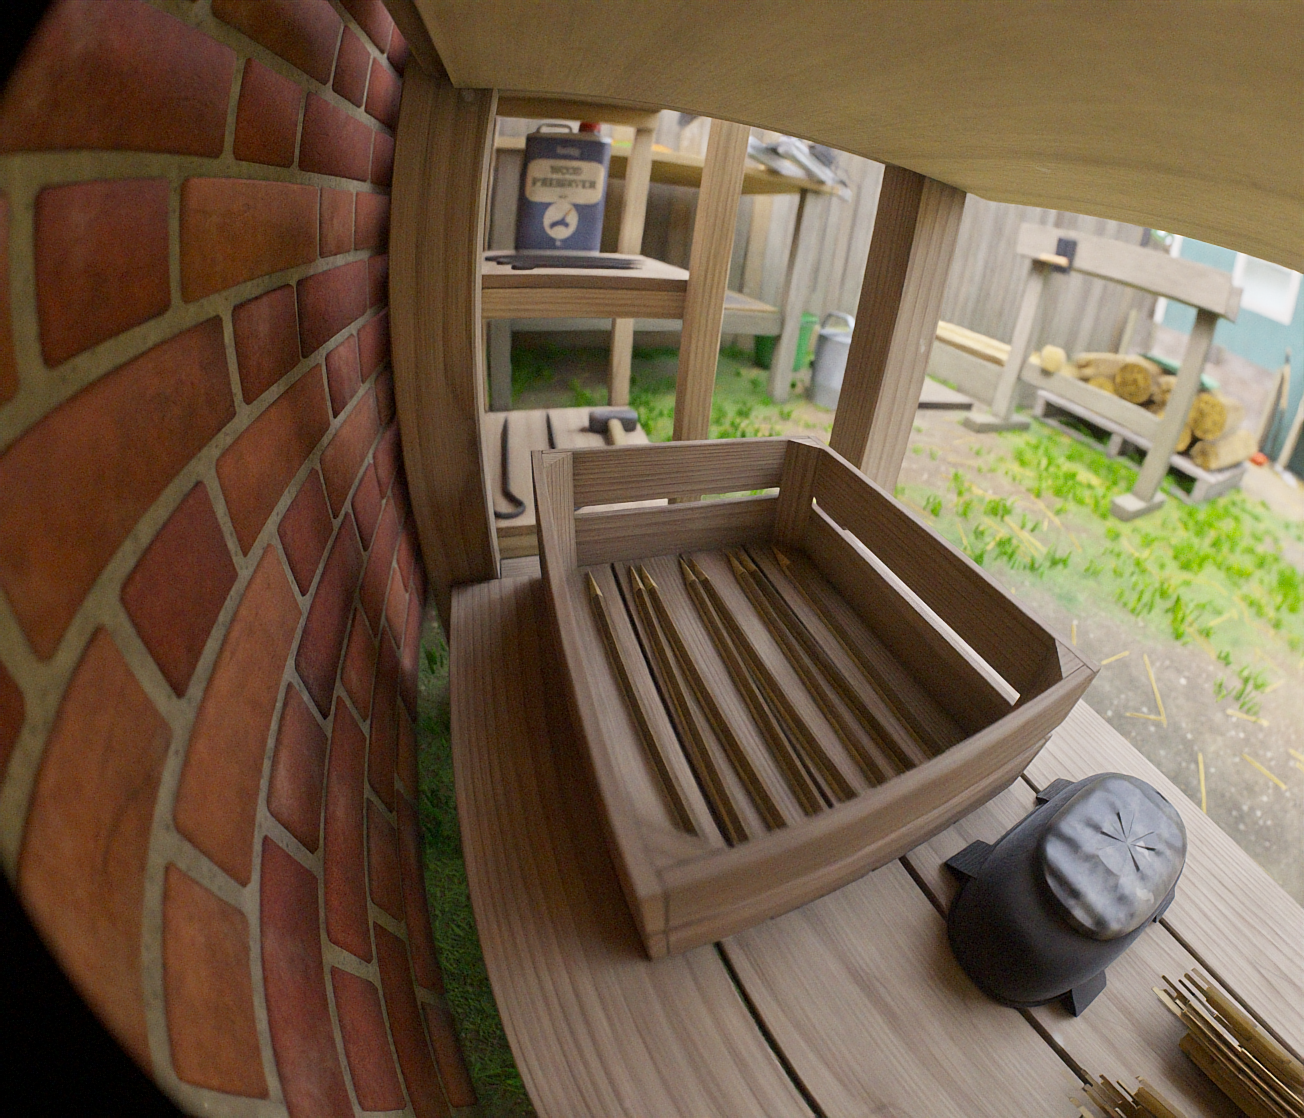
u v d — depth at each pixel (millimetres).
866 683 418
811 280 2543
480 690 343
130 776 54
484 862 224
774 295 2492
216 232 136
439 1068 140
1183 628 889
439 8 127
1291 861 366
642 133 954
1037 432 2180
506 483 814
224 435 175
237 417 190
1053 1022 159
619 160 1287
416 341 336
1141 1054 118
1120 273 1401
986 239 2936
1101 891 195
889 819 204
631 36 190
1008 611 338
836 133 364
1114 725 672
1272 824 440
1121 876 201
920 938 226
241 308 179
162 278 100
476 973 268
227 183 133
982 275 3067
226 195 136
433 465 387
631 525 501
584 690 218
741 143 579
